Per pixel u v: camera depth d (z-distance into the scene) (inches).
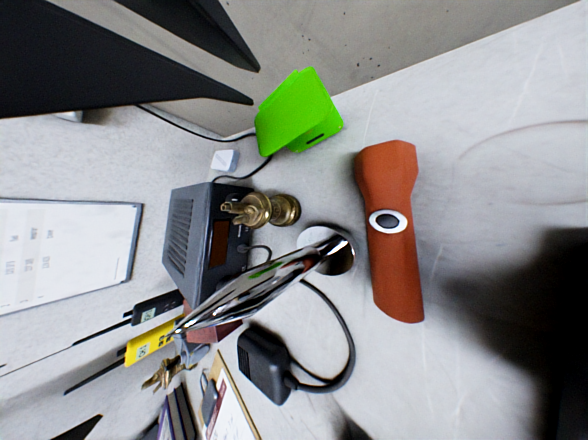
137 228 13.28
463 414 3.51
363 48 5.89
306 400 6.07
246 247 8.20
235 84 8.75
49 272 10.15
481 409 3.36
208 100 10.70
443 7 4.45
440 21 4.78
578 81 3.02
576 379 2.53
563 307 2.88
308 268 3.75
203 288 6.87
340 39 5.66
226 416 9.10
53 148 9.52
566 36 3.16
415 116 4.71
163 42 6.67
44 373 10.95
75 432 9.38
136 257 13.79
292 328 6.89
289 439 6.39
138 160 12.66
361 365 4.95
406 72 5.00
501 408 3.20
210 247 7.08
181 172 15.28
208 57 7.16
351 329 5.27
